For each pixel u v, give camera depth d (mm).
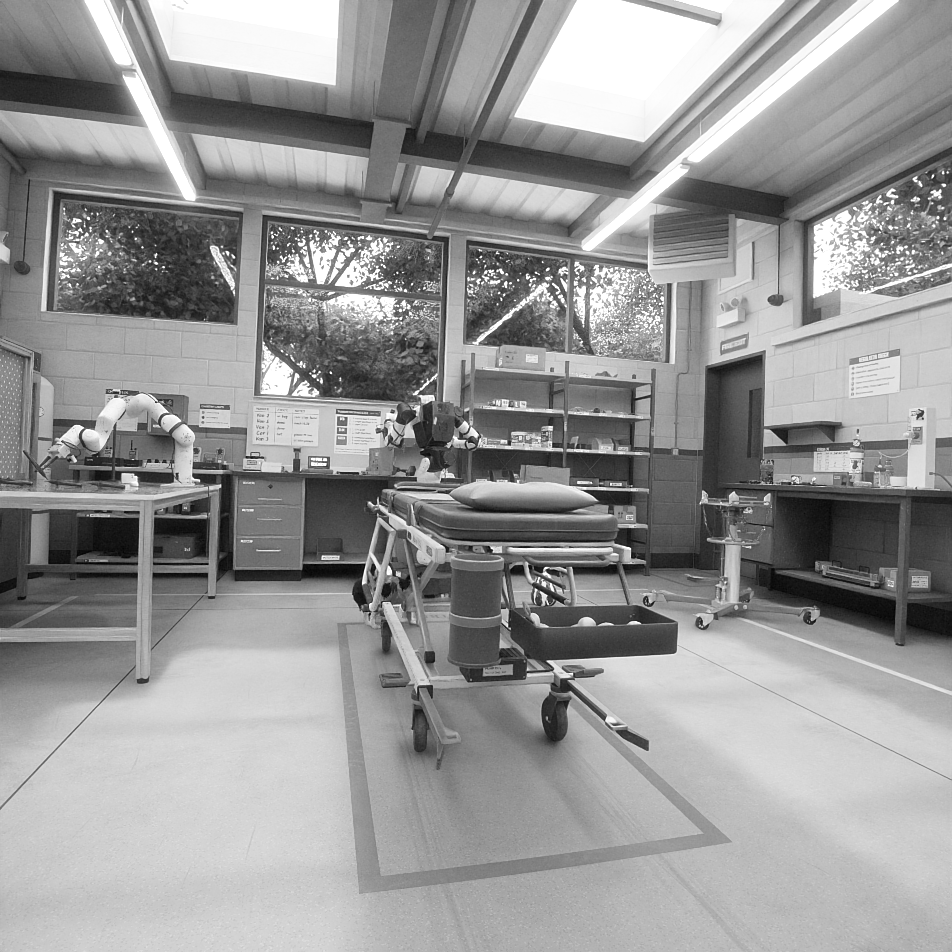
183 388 5018
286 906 1185
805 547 4409
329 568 5314
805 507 4407
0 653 2640
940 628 3623
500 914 1188
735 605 3910
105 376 4871
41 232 4747
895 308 3954
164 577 4641
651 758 1902
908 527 3325
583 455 5897
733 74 3407
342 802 1586
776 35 3059
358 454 5336
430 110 3829
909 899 1237
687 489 6176
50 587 4078
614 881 1299
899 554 3348
